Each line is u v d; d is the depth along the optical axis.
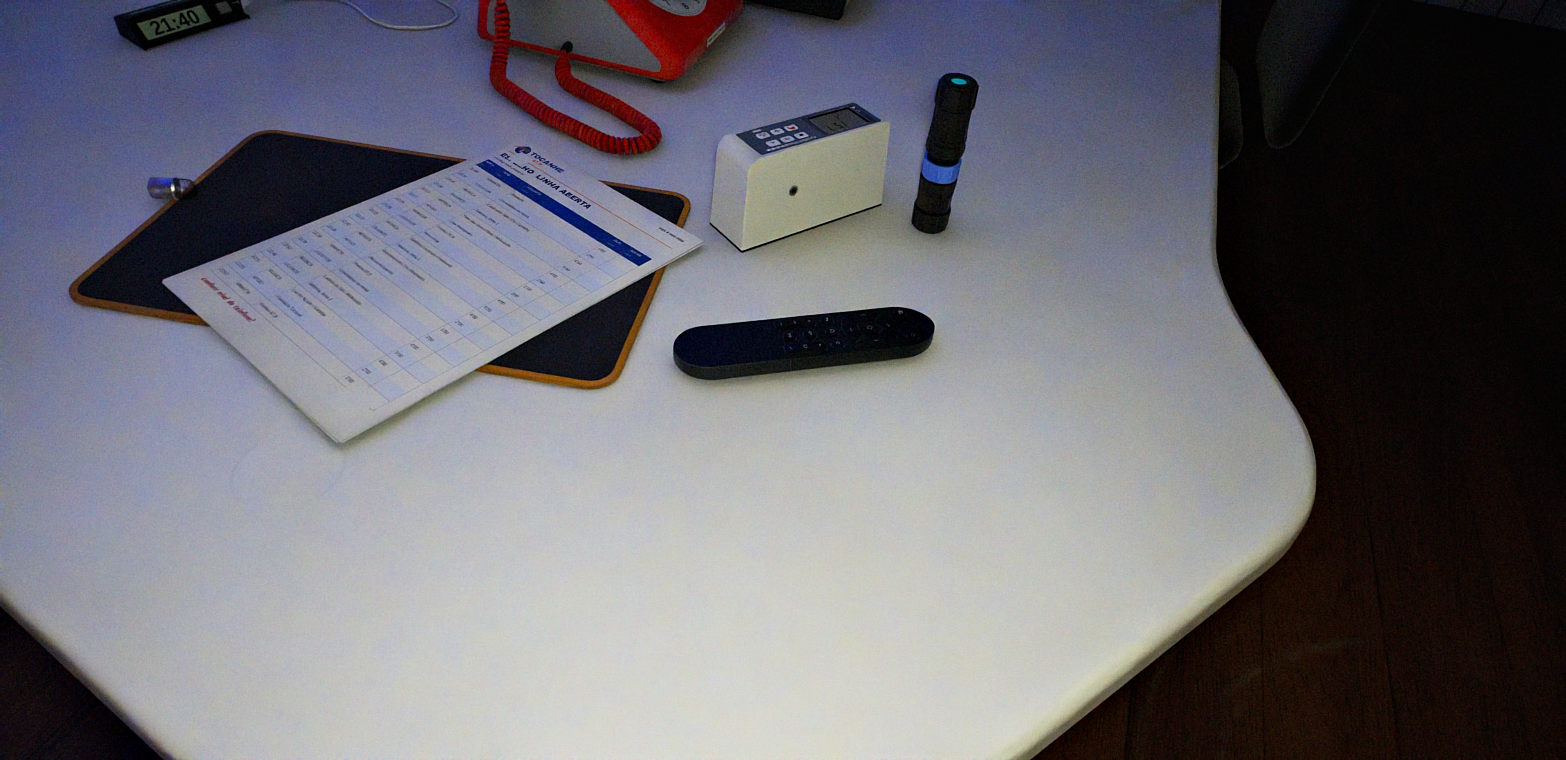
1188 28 1.155
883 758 0.445
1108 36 1.115
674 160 0.824
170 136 0.783
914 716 0.461
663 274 0.703
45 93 0.816
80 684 1.233
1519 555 1.613
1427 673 1.423
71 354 0.591
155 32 0.893
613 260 0.703
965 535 0.547
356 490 0.533
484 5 0.932
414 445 0.561
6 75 0.833
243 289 0.643
